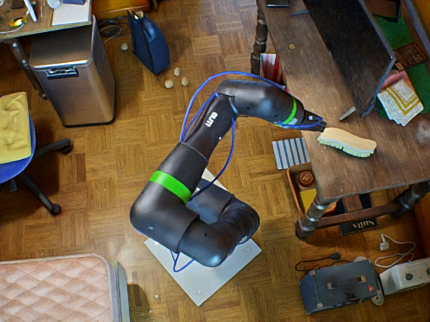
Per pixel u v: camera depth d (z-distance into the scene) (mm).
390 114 1733
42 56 2076
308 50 1885
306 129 1431
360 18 1481
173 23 2933
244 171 2482
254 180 2459
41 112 2655
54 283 1713
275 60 2508
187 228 1155
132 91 2708
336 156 1675
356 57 1593
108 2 2834
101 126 2608
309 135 1712
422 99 1779
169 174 1204
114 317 1706
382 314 2146
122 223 2362
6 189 2445
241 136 2573
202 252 1140
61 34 2132
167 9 2988
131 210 1200
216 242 1141
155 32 2428
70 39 2116
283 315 2157
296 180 2448
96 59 2184
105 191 2438
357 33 1534
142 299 2195
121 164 2505
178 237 1145
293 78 1824
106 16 2937
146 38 2435
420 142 1698
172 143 2557
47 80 2160
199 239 1144
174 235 1148
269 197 2417
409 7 2122
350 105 1769
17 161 2014
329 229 2339
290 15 1966
